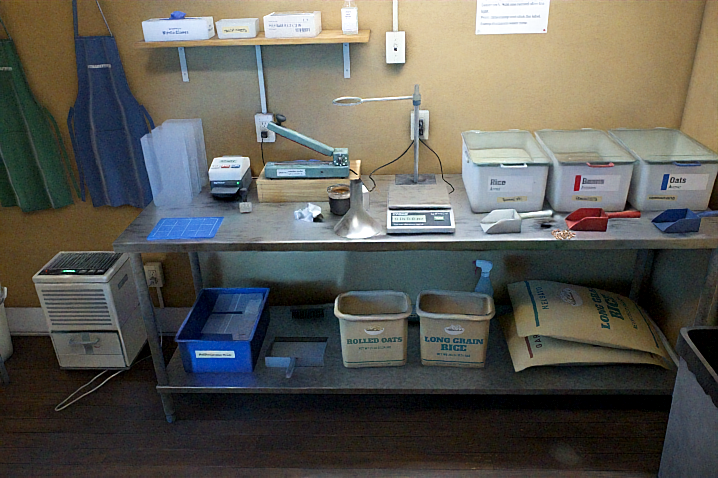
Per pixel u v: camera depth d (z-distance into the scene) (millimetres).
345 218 2091
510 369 2429
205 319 2752
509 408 2510
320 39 2193
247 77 2492
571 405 2514
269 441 2381
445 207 2126
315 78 2483
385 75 2466
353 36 2195
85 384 2730
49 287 2603
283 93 2516
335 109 2537
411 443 2349
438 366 2460
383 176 2608
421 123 2471
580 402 2529
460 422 2445
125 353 2749
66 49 2471
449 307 2508
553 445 2317
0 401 2639
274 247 2064
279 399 2602
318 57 2445
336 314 2352
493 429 2404
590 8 2321
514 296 2601
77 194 2731
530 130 2542
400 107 2522
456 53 2416
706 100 2297
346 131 2577
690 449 1897
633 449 2285
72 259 2789
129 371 2807
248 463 2281
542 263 2817
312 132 2585
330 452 2319
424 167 2633
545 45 2388
